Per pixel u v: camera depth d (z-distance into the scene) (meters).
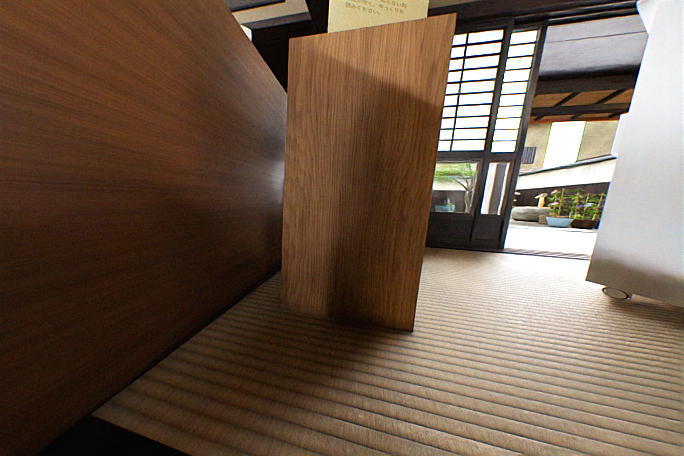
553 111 1.817
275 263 0.572
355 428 0.177
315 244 0.331
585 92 1.932
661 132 0.394
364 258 0.315
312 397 0.203
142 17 0.194
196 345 0.267
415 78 0.268
